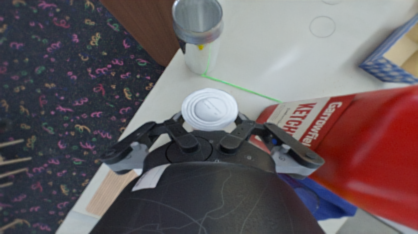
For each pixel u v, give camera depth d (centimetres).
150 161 5.7
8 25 111.0
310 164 5.6
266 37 22.4
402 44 23.3
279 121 15.8
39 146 120.3
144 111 22.8
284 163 6.2
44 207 125.2
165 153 6.3
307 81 23.3
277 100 23.4
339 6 22.4
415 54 23.1
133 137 7.9
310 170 5.9
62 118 118.9
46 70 115.0
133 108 120.4
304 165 5.9
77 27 113.0
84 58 115.3
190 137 6.8
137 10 46.2
